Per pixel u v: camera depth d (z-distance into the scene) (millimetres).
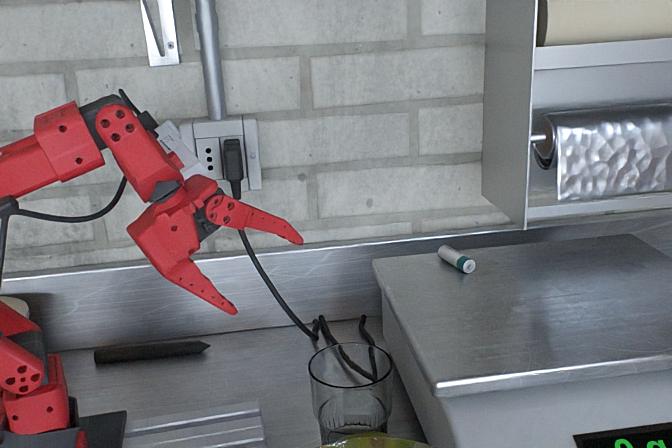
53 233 744
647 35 634
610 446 466
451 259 668
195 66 706
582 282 622
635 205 685
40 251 752
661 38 631
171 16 680
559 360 497
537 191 806
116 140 395
